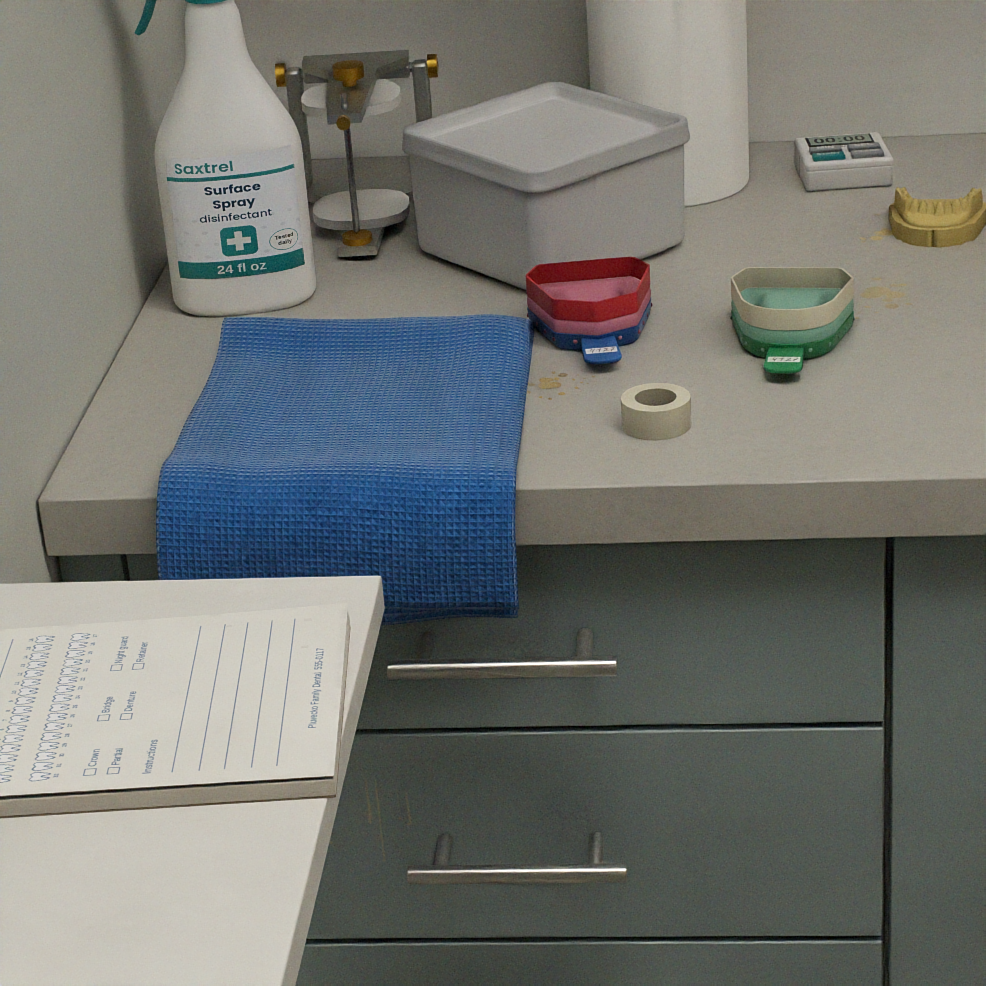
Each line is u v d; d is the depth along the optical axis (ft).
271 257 5.350
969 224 5.509
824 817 4.893
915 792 4.850
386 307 5.398
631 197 5.427
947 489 4.466
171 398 5.018
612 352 4.996
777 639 4.715
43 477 4.693
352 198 5.629
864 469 4.509
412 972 5.149
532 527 4.567
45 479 4.707
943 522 4.497
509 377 4.943
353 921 5.101
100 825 3.192
